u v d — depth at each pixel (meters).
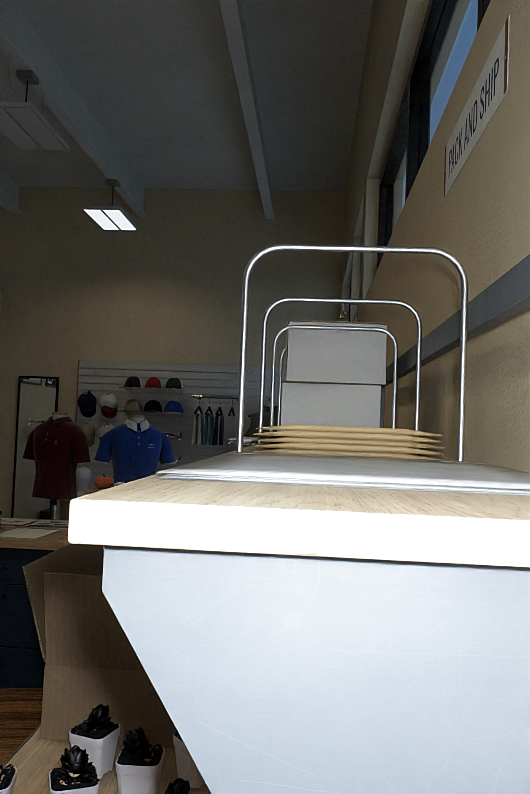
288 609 0.280
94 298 6.952
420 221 1.746
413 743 0.274
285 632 0.279
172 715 0.281
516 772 0.271
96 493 0.293
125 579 0.285
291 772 0.277
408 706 0.275
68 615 1.253
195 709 0.280
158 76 4.701
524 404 0.841
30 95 5.052
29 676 3.189
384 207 3.712
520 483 0.390
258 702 0.279
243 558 0.282
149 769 1.040
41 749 1.227
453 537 0.259
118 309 6.930
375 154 3.431
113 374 6.877
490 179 1.047
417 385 1.080
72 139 5.819
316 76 4.618
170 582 0.283
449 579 0.276
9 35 3.788
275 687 0.279
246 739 0.278
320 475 0.391
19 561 3.218
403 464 0.559
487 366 1.025
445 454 1.317
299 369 1.431
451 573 0.276
